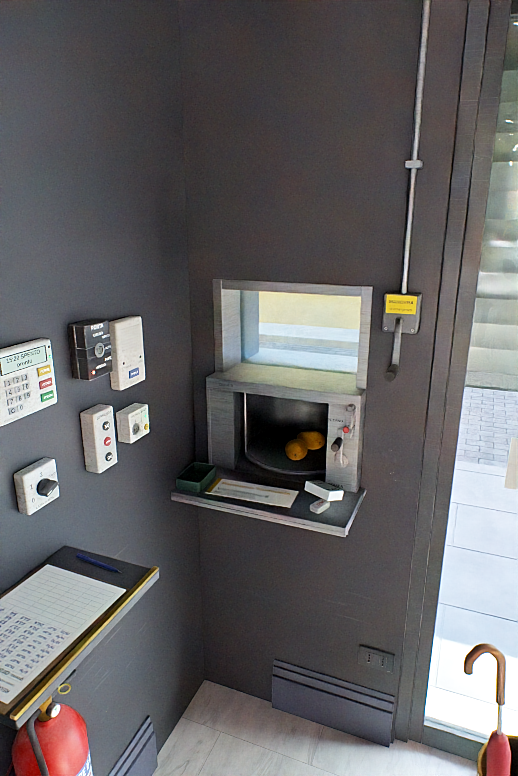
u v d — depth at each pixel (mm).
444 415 1514
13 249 1031
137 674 1647
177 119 1497
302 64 1364
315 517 1448
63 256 1155
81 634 991
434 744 1846
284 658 1947
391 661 1770
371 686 1838
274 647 1950
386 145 1345
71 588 1111
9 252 1024
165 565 1730
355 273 1463
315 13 1320
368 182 1385
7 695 863
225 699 2044
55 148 1099
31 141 1041
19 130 1012
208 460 1822
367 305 1476
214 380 1652
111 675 1515
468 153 1302
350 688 1865
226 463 1723
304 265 1509
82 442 1284
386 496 1617
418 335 1448
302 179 1444
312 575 1798
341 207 1427
